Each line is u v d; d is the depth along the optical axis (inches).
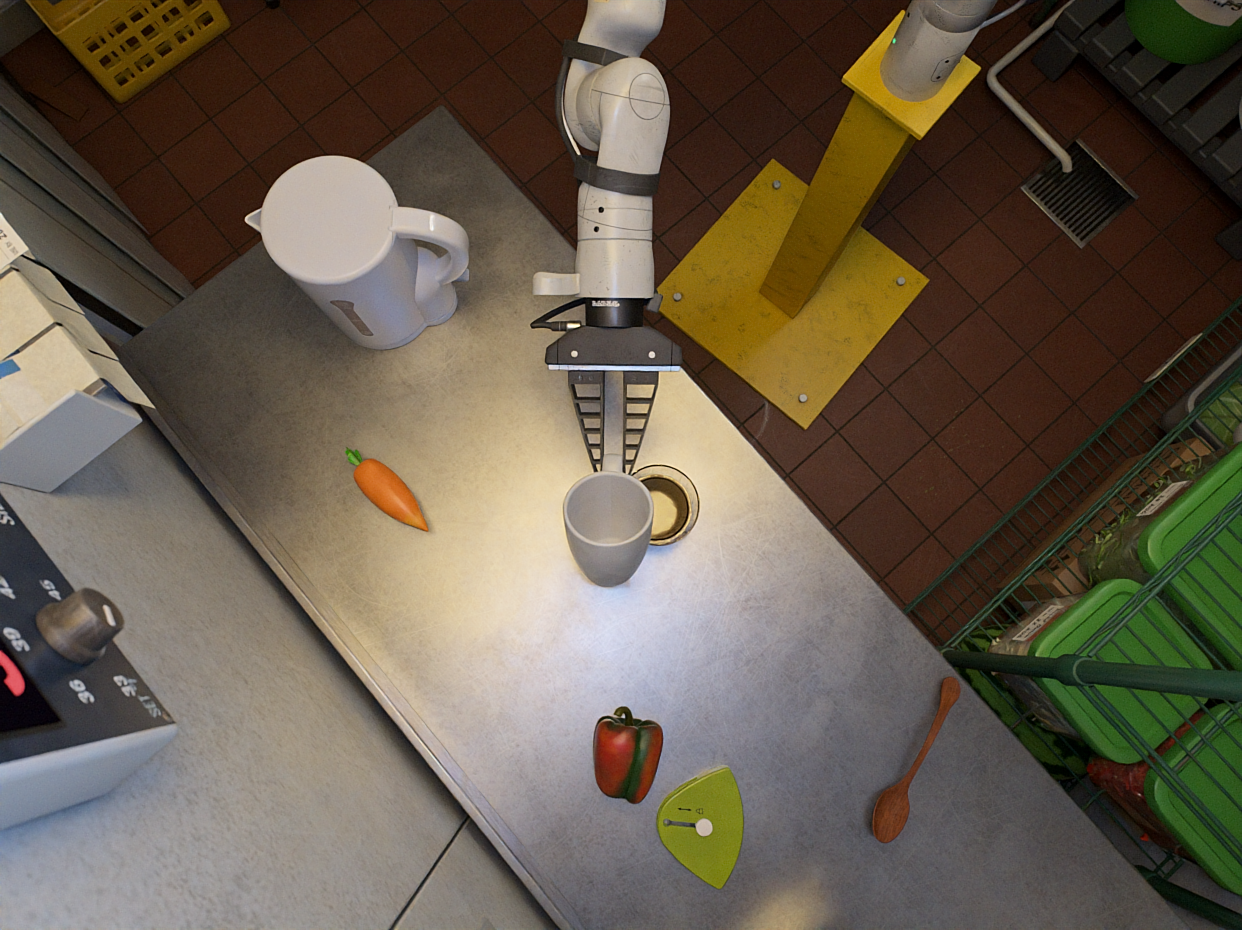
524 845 37.56
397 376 41.01
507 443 40.55
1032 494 69.30
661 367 32.73
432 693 38.57
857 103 49.28
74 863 15.11
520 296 41.79
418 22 82.67
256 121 80.65
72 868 14.98
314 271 32.69
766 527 40.10
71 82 80.99
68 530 24.39
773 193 79.81
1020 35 83.57
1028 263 79.60
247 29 82.23
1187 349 71.66
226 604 30.90
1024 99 82.42
